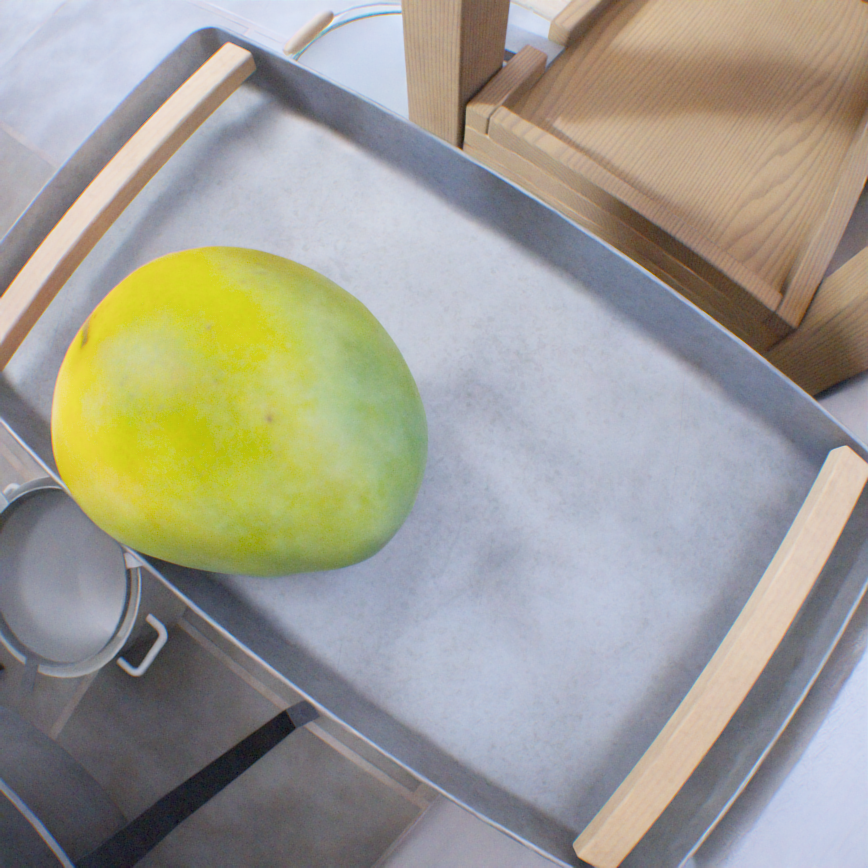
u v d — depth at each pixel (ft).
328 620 1.035
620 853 0.836
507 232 1.127
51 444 1.030
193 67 1.149
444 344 1.110
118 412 0.717
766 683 0.974
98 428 0.725
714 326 0.977
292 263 0.835
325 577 1.047
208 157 1.180
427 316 1.119
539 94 1.913
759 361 0.968
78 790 1.613
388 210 1.154
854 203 1.749
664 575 1.043
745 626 0.897
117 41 3.753
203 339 0.719
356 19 2.742
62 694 3.039
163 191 1.169
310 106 1.152
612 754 0.992
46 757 1.631
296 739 3.013
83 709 3.026
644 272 0.990
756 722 0.928
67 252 1.005
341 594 1.042
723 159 1.875
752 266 1.811
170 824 1.839
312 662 1.001
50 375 1.108
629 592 1.039
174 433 0.708
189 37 1.088
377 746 0.874
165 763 2.983
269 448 0.718
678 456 1.076
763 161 1.877
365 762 2.998
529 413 1.090
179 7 3.792
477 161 1.023
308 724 3.031
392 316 1.119
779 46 1.972
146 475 0.723
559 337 1.111
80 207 1.017
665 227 1.726
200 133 1.191
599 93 1.915
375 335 0.820
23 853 1.207
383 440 0.777
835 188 1.783
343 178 1.167
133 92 1.068
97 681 3.054
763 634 0.890
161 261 0.795
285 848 2.908
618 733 0.999
